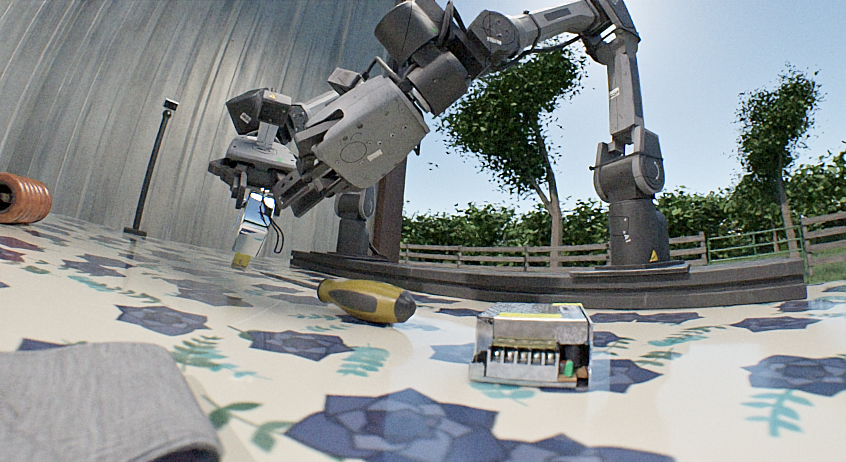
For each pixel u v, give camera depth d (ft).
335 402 0.335
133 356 0.245
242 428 0.233
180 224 3.439
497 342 0.459
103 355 0.230
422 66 1.139
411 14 1.150
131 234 2.125
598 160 1.487
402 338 0.703
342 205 2.607
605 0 1.590
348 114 1.050
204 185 3.786
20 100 2.311
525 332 0.484
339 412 0.309
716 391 0.286
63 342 0.264
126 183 3.084
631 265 1.119
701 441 0.195
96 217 2.743
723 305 0.805
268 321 0.685
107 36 3.161
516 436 0.269
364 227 2.582
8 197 0.817
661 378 0.372
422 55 1.143
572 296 1.190
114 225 2.869
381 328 0.788
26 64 2.401
